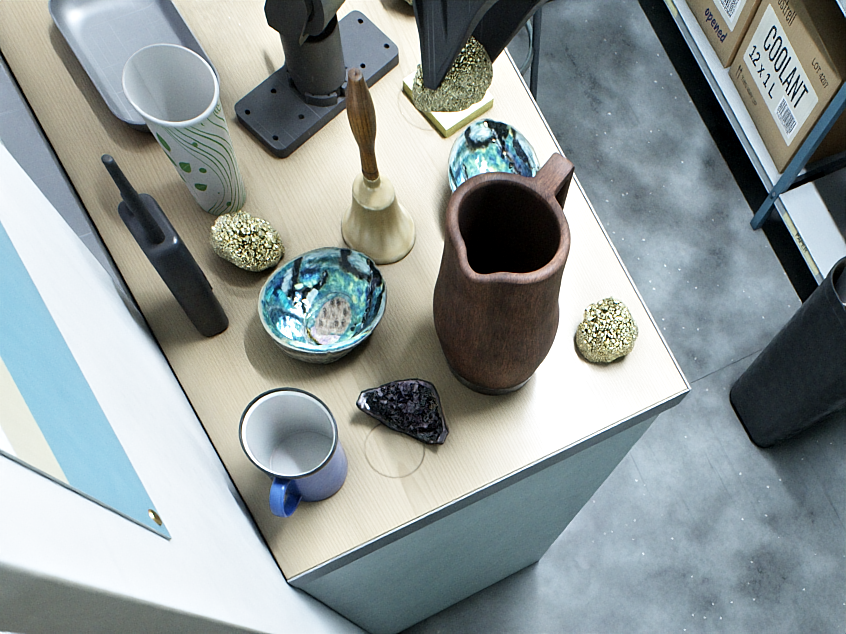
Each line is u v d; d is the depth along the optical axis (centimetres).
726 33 158.4
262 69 60.3
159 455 36.0
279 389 49.6
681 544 163.2
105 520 23.1
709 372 169.6
